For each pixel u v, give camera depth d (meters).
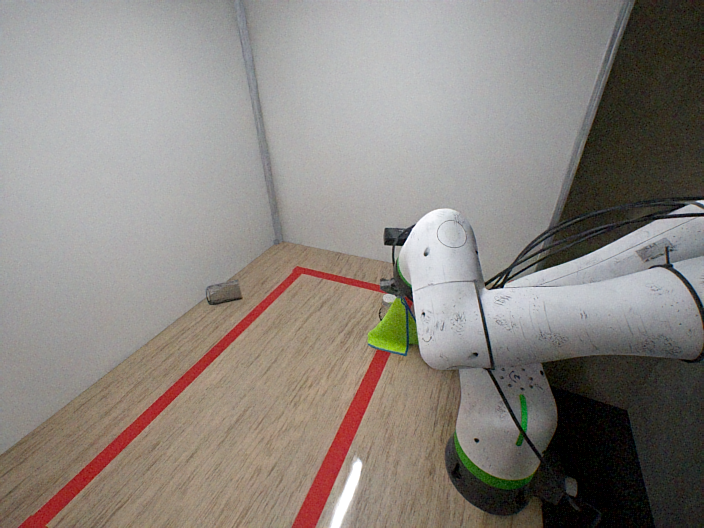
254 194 1.240
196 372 0.852
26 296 0.680
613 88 1.128
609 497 1.387
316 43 0.979
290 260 1.298
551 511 1.349
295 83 1.064
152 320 0.949
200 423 0.735
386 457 0.661
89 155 0.732
